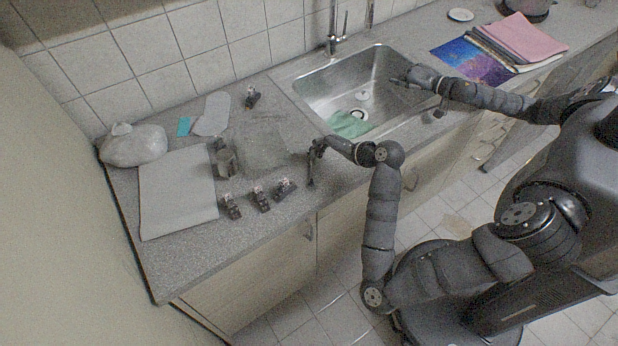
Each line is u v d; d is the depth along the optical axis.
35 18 0.742
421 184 1.464
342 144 0.800
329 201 0.905
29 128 0.609
